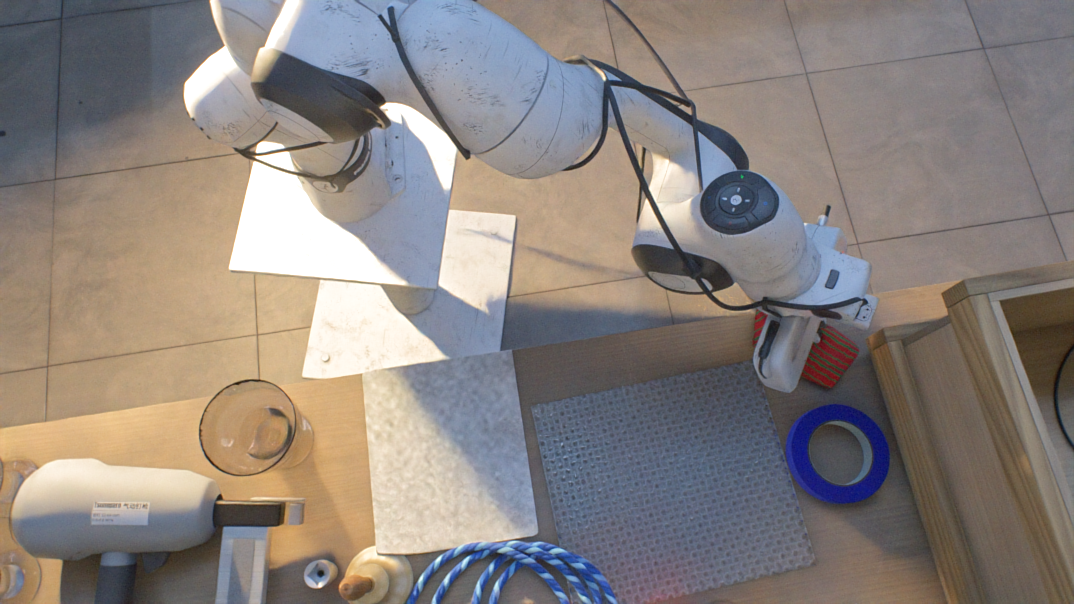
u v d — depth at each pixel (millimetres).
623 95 714
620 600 901
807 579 907
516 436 955
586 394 975
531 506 929
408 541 917
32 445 957
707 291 752
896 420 913
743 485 940
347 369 1787
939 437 857
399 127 1284
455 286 1849
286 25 614
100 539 839
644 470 946
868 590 903
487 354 987
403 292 1665
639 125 762
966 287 731
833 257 788
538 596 902
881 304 1010
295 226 1239
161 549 861
